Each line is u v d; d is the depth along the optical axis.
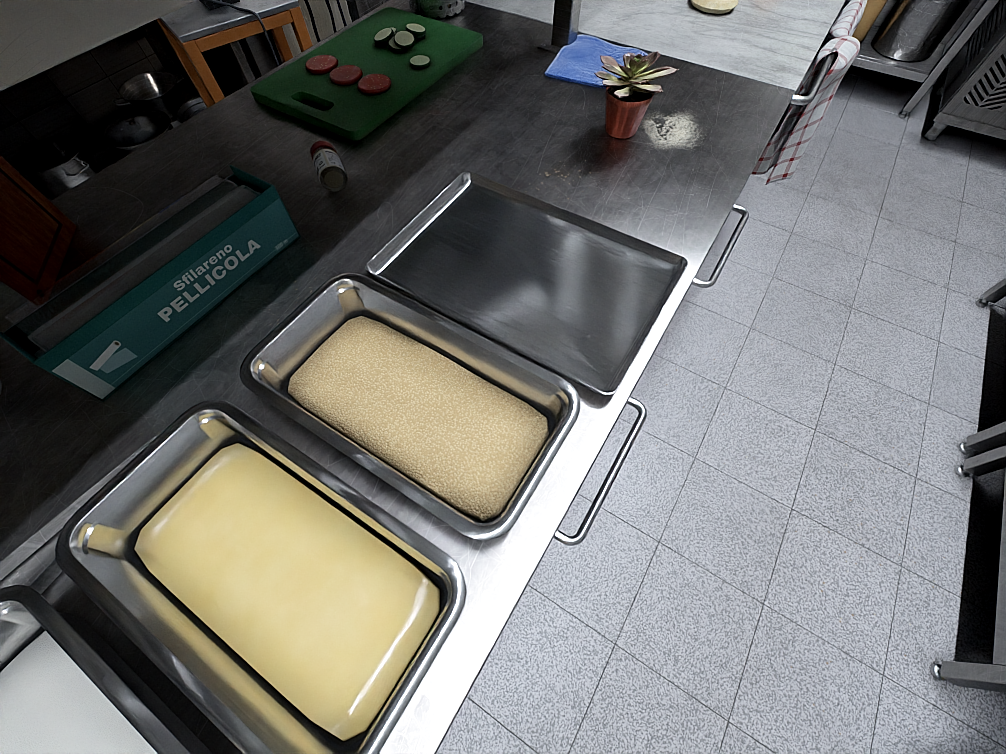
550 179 0.681
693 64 0.849
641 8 0.971
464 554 0.411
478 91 0.809
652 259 0.589
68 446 0.469
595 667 1.115
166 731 0.296
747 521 1.290
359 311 0.535
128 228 0.636
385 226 0.633
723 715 1.064
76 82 1.868
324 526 0.408
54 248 0.595
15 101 1.746
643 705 1.076
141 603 0.347
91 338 0.455
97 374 0.476
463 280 0.577
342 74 0.794
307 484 0.439
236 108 0.789
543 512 0.429
